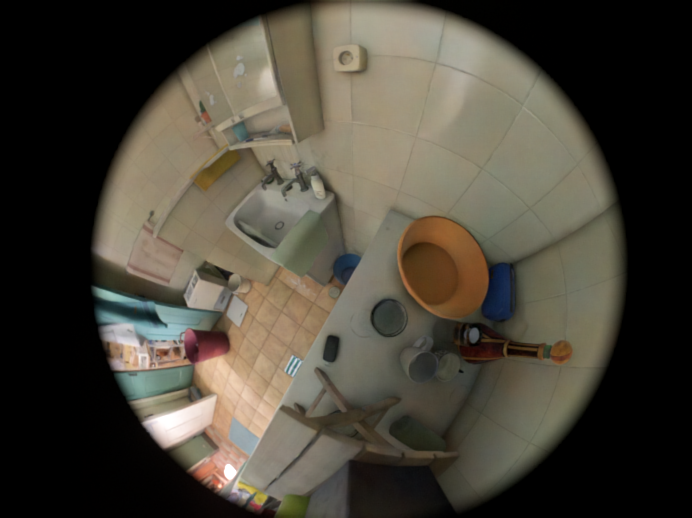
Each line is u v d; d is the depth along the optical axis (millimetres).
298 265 569
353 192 552
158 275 377
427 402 274
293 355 1032
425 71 85
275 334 1097
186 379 584
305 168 530
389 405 237
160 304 366
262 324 1122
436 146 241
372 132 284
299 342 1085
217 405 646
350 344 348
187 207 328
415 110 183
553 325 115
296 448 64
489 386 218
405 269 424
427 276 416
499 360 246
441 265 430
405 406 275
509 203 228
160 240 355
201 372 787
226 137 297
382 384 305
